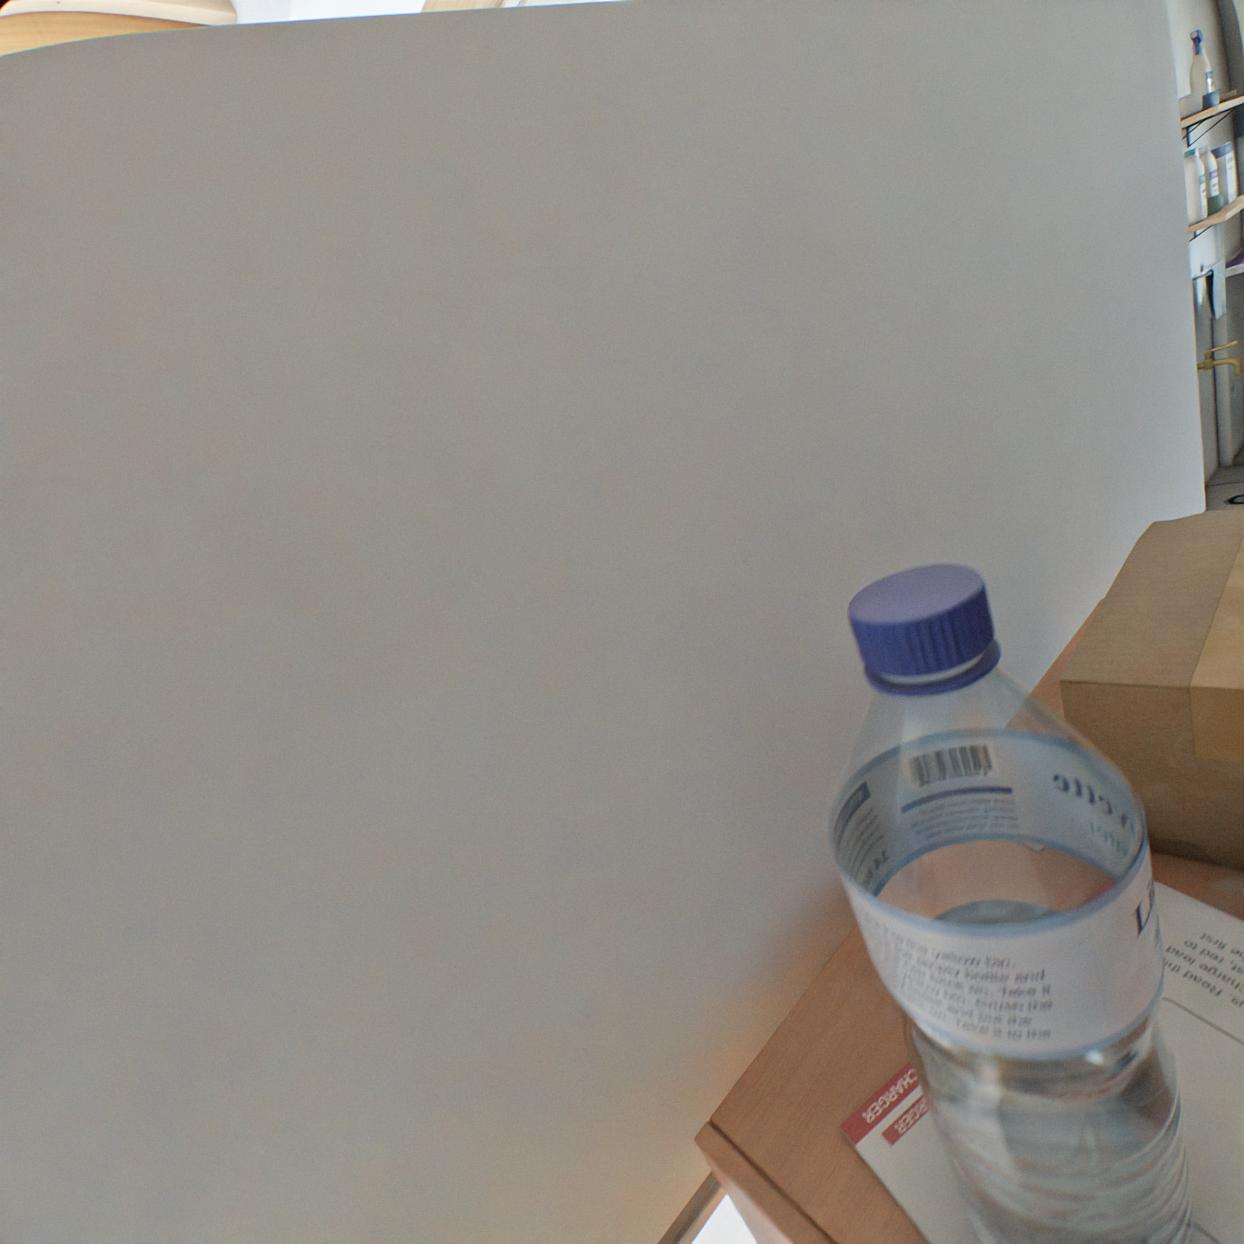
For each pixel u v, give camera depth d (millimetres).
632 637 487
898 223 633
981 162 709
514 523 423
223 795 339
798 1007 500
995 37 704
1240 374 2977
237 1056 354
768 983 613
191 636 326
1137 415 1031
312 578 356
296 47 332
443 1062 425
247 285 327
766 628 571
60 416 291
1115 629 498
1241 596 473
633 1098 525
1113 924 195
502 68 394
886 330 636
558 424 436
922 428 686
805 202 556
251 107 323
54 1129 310
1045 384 841
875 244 615
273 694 349
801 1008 498
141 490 309
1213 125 2404
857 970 508
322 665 363
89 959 313
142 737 317
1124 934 199
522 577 430
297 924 366
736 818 569
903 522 680
